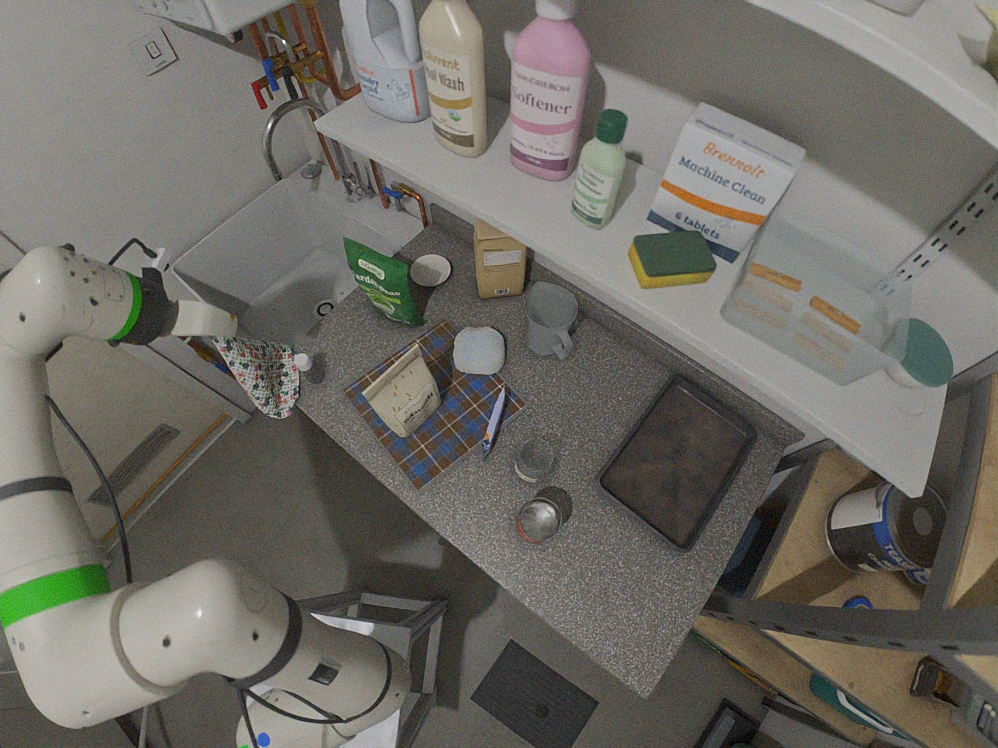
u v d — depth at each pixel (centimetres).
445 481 83.9
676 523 79.4
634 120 57.1
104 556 155.9
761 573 68.0
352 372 94.4
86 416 128.1
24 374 41.2
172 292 122.6
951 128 31.0
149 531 163.8
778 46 38.2
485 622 150.4
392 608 152.7
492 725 135.7
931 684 51.7
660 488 82.4
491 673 142.7
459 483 83.7
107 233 96.5
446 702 139.0
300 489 171.9
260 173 123.7
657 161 59.8
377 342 97.5
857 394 44.5
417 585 156.2
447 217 106.8
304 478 173.8
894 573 64.6
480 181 59.2
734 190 44.5
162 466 170.9
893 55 17.6
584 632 71.9
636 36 47.5
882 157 38.9
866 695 56.2
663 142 56.8
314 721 49.6
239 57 96.7
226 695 138.3
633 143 60.1
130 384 137.2
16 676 103.0
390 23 54.7
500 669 143.2
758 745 124.5
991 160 29.5
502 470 84.7
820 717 88.6
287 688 45.1
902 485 40.6
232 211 123.8
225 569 37.4
